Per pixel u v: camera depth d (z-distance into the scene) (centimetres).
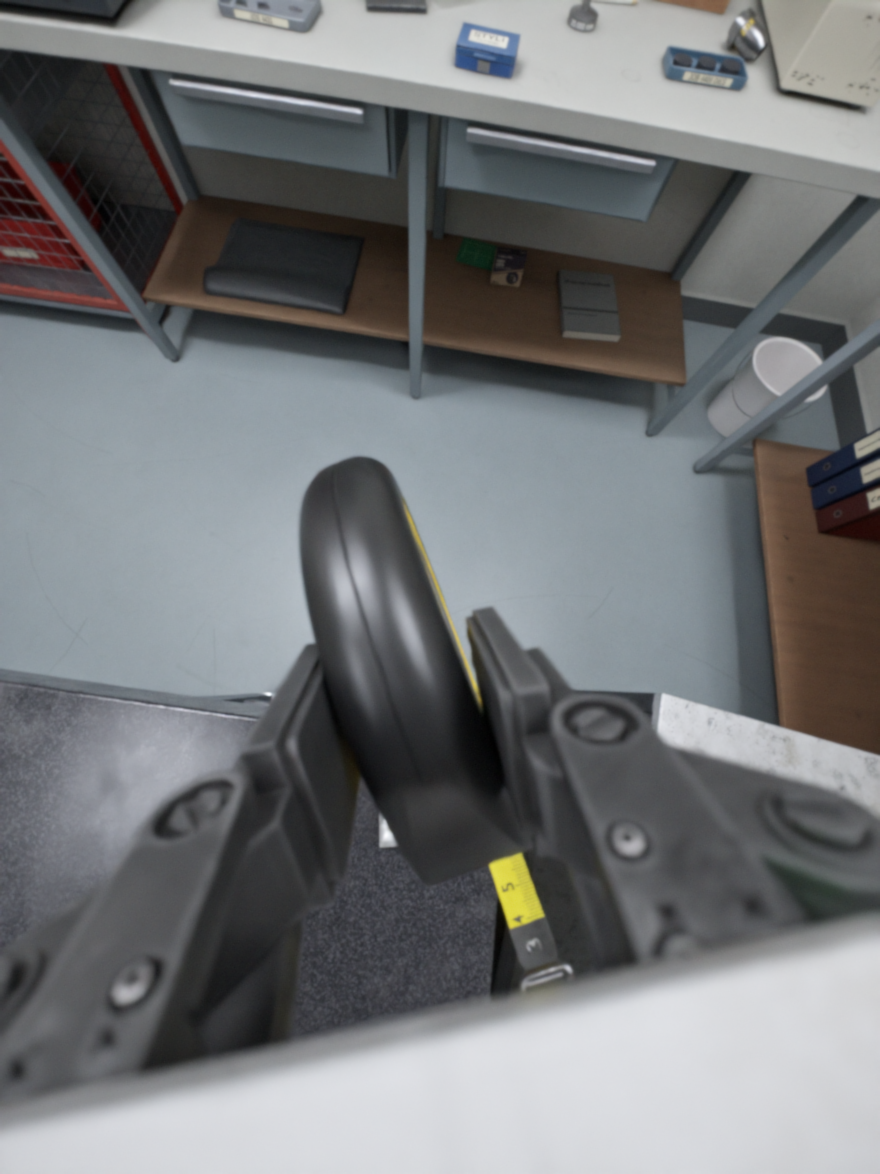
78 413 139.7
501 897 13.9
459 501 140.2
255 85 71.2
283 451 140.9
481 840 7.4
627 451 150.4
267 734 5.6
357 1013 29.2
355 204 145.1
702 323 170.6
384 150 78.2
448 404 150.7
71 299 136.6
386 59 68.5
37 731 32.8
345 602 7.1
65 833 31.0
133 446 137.7
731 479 150.2
